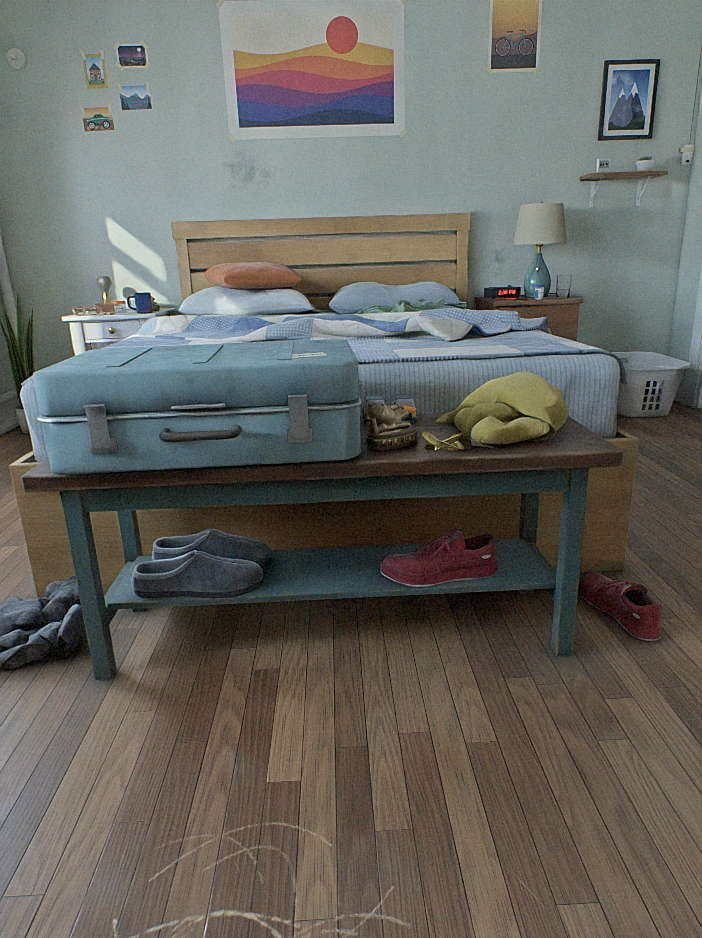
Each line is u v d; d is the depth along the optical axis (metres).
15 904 0.844
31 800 1.010
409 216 3.294
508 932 0.789
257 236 3.296
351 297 2.950
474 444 1.211
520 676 1.268
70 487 1.137
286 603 1.571
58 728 1.167
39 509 1.558
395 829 0.936
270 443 1.110
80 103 3.137
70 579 1.543
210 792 1.013
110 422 1.077
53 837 0.942
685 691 1.209
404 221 3.301
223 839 0.929
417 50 3.123
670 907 0.812
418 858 0.890
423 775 1.033
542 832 0.924
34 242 3.327
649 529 1.922
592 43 3.144
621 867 0.867
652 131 3.263
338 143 3.238
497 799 0.982
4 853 0.919
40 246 3.335
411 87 3.173
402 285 3.240
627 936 0.779
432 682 1.259
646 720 1.138
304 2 3.040
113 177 3.246
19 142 3.179
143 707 1.215
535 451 1.169
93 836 0.942
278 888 0.854
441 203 3.347
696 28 3.142
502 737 1.109
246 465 1.144
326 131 3.217
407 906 0.824
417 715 1.169
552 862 0.878
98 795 1.015
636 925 0.792
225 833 0.939
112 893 0.855
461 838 0.918
